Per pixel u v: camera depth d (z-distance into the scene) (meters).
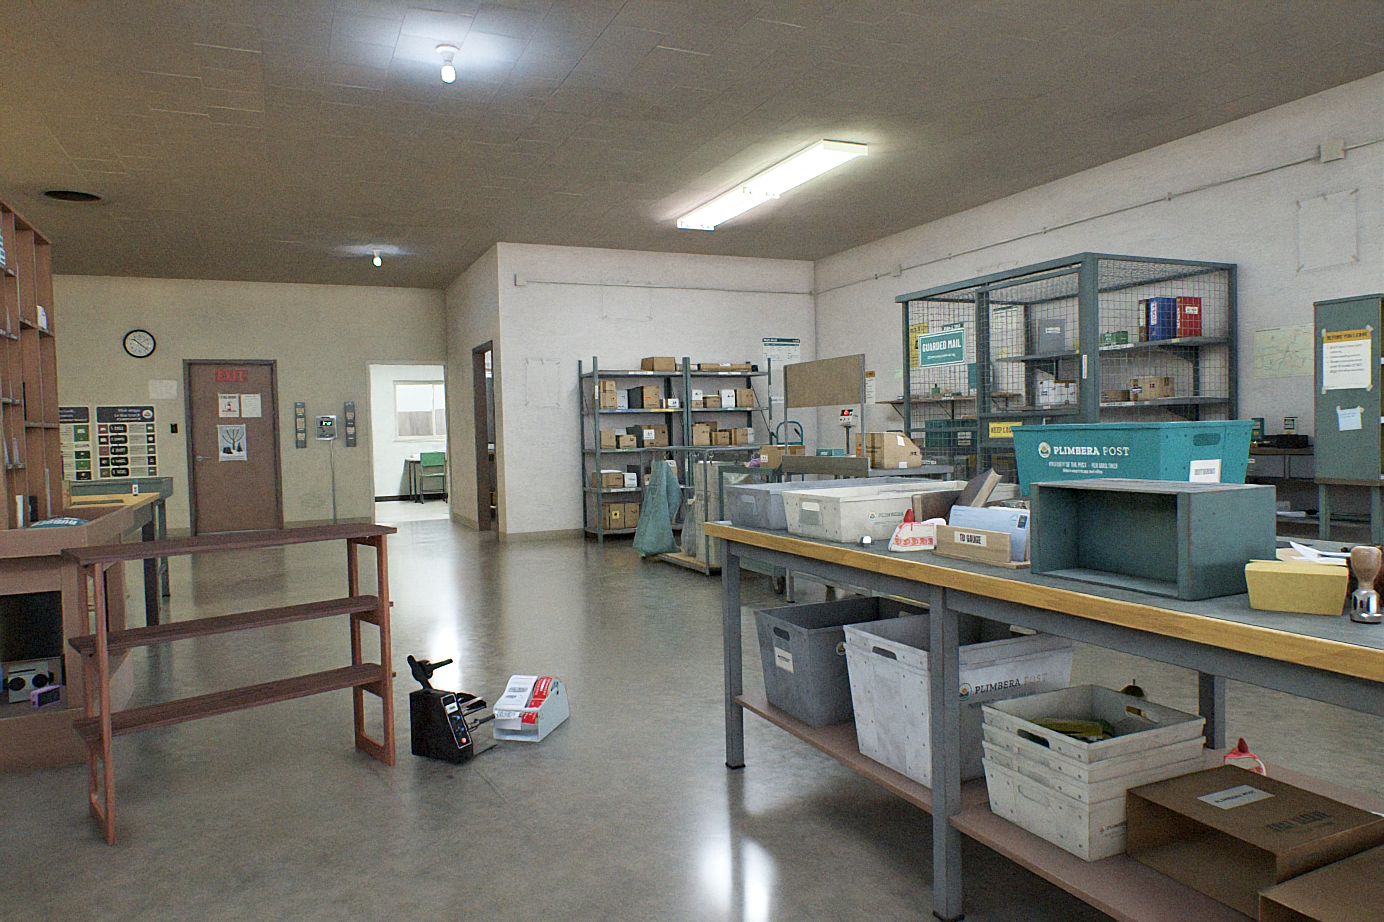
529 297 9.289
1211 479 2.201
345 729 3.454
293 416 11.266
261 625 2.808
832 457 5.189
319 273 10.609
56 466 3.963
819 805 2.649
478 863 2.344
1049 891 2.129
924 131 6.032
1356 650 1.175
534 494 9.357
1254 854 1.775
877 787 2.769
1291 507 5.731
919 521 2.318
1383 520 4.333
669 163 6.608
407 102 5.262
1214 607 1.438
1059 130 6.082
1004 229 7.880
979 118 5.801
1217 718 2.352
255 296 11.061
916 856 2.320
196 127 5.582
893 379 9.378
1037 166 6.932
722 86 5.148
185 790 2.886
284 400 11.220
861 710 2.367
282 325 11.192
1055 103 5.561
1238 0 4.238
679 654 4.478
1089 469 2.309
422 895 2.187
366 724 3.508
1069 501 1.812
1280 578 1.391
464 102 5.289
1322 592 1.362
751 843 2.418
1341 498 5.457
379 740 3.319
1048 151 6.551
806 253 10.179
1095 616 1.553
